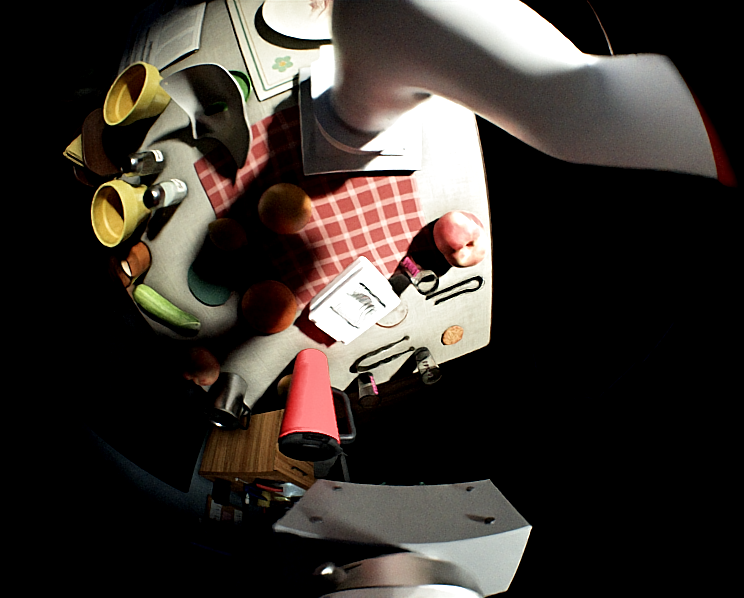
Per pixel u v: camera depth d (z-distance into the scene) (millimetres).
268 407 562
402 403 1891
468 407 2164
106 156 155
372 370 537
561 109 58
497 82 58
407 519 97
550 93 53
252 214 321
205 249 331
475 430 2567
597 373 2126
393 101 112
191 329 365
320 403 354
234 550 698
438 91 79
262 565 712
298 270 384
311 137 264
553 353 2009
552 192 760
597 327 2017
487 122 867
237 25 132
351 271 371
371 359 518
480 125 876
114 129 149
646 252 385
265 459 933
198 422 966
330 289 382
